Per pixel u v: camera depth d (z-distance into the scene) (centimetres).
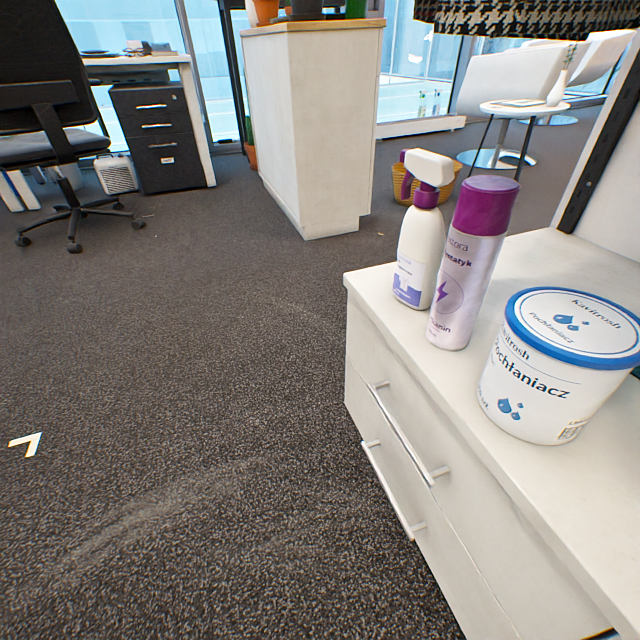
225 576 66.4
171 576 66.8
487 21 25.9
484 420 38.1
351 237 178.0
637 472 33.3
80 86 152.4
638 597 26.3
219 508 75.9
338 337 118.0
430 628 59.8
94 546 71.4
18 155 148.6
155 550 70.3
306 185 159.9
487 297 55.8
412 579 65.0
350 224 180.2
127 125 210.8
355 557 67.9
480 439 36.4
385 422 63.4
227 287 145.2
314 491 77.9
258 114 202.5
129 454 86.9
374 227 186.4
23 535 73.7
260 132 209.1
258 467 82.8
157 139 219.7
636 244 62.3
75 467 84.9
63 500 78.9
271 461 83.9
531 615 37.0
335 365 107.8
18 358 115.9
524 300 34.0
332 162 157.7
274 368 107.8
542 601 34.7
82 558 69.9
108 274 157.0
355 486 78.5
